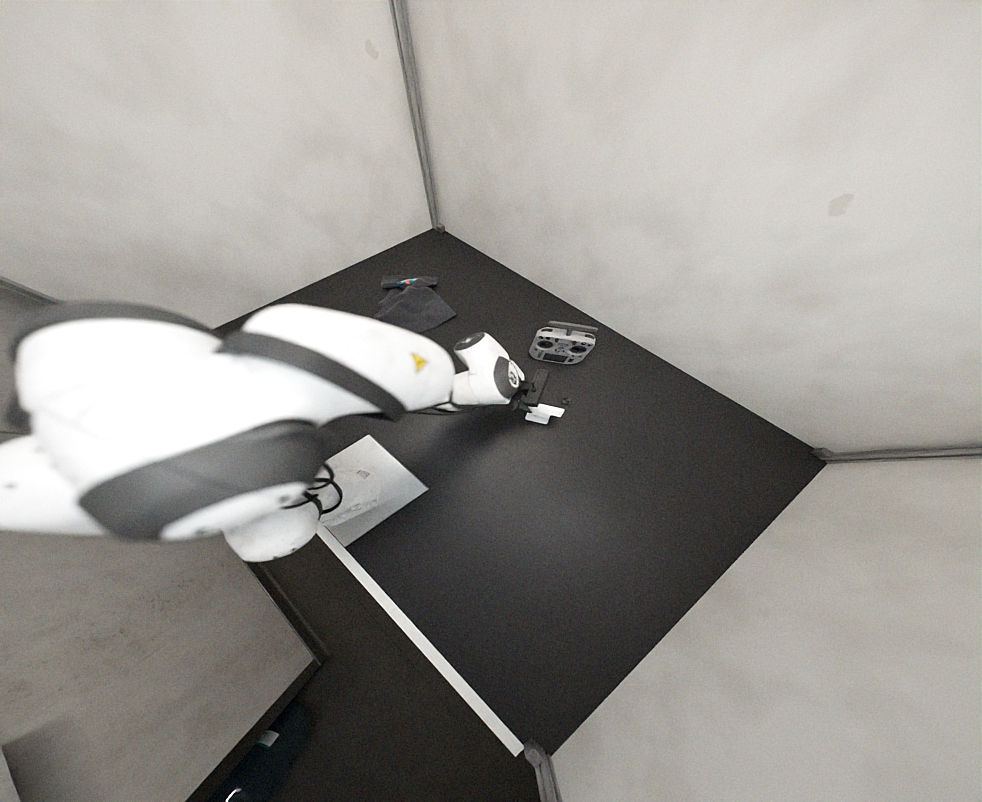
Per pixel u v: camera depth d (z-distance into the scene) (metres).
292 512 0.381
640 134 0.512
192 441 0.129
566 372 0.883
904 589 0.438
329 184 0.806
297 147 0.700
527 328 0.949
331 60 0.616
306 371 0.148
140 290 0.750
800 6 0.330
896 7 0.298
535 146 0.650
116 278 0.702
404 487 0.733
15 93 0.449
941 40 0.296
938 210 0.374
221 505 0.131
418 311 0.967
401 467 0.753
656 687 0.541
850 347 0.553
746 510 0.726
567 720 0.572
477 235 1.029
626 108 0.498
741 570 0.649
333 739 1.164
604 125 0.537
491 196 0.847
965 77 0.302
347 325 0.171
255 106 0.606
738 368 0.751
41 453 0.155
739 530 0.707
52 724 0.640
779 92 0.384
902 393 0.556
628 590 0.658
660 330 0.821
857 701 0.369
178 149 0.593
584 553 0.688
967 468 0.535
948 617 0.384
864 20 0.313
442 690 1.223
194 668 0.899
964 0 0.276
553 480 0.756
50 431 0.120
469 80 0.633
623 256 0.718
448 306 0.965
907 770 0.305
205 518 0.131
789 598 0.531
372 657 1.267
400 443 0.796
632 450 0.787
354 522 0.701
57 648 0.734
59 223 0.580
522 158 0.693
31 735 0.611
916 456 0.612
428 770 1.129
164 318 0.167
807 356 0.617
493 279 1.035
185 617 0.996
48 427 0.120
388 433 0.807
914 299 0.449
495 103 0.635
